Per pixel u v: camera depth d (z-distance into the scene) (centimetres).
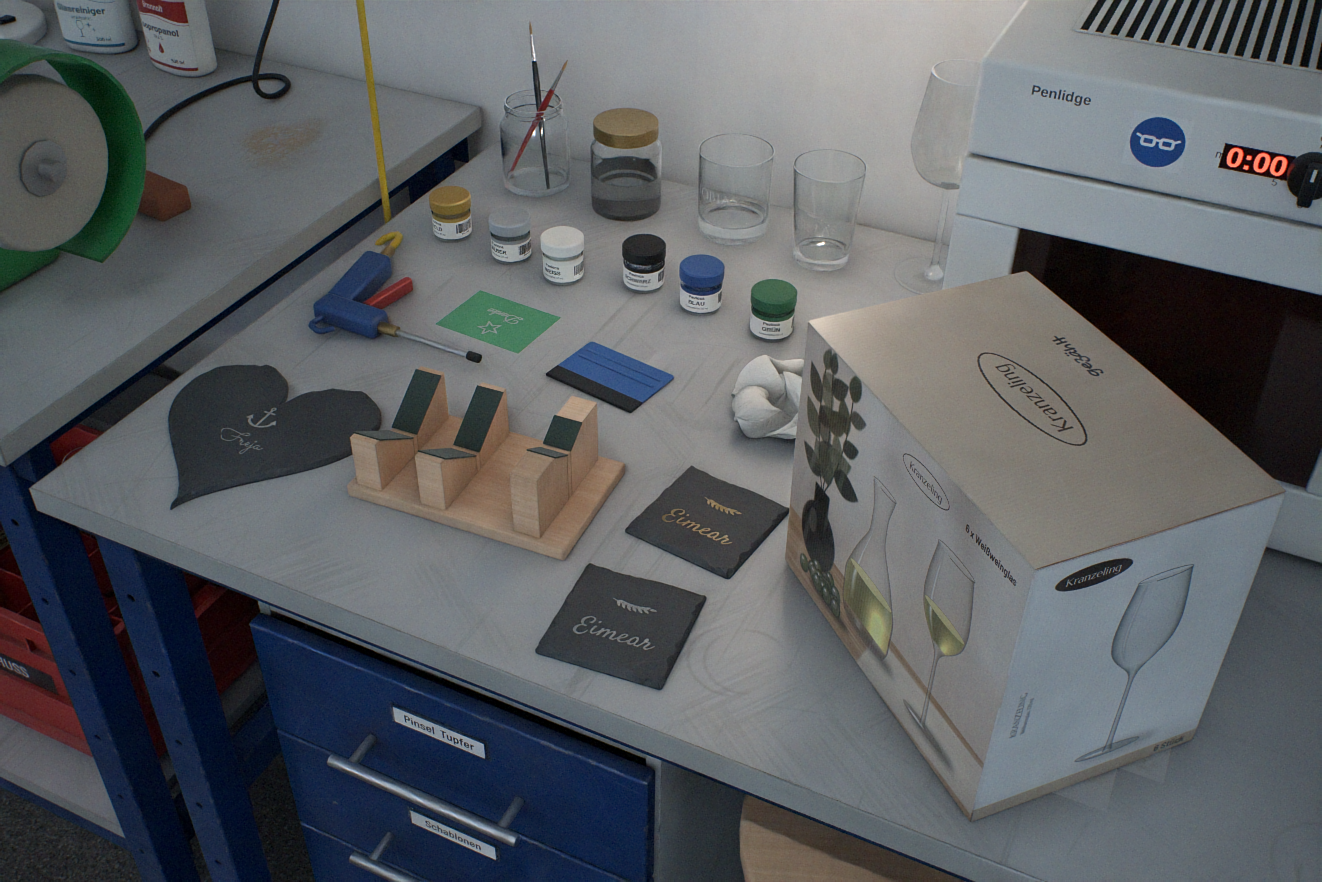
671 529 105.5
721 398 120.5
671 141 153.0
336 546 104.1
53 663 145.3
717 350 126.7
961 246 101.1
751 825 112.3
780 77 142.4
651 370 123.4
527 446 112.6
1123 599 75.5
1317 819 84.9
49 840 181.9
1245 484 76.3
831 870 109.2
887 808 85.1
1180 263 94.4
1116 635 77.5
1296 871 81.8
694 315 131.6
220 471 110.3
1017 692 76.9
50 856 179.9
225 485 109.3
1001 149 95.4
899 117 139.0
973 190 98.1
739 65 143.8
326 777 131.9
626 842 114.2
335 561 102.7
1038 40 94.7
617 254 141.0
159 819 146.7
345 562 102.6
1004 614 74.3
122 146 118.4
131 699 136.5
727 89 146.1
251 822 140.9
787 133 145.8
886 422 82.1
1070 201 95.3
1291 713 91.9
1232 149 88.2
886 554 86.3
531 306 132.5
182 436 114.0
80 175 114.3
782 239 144.1
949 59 133.1
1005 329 88.8
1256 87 88.5
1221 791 86.5
